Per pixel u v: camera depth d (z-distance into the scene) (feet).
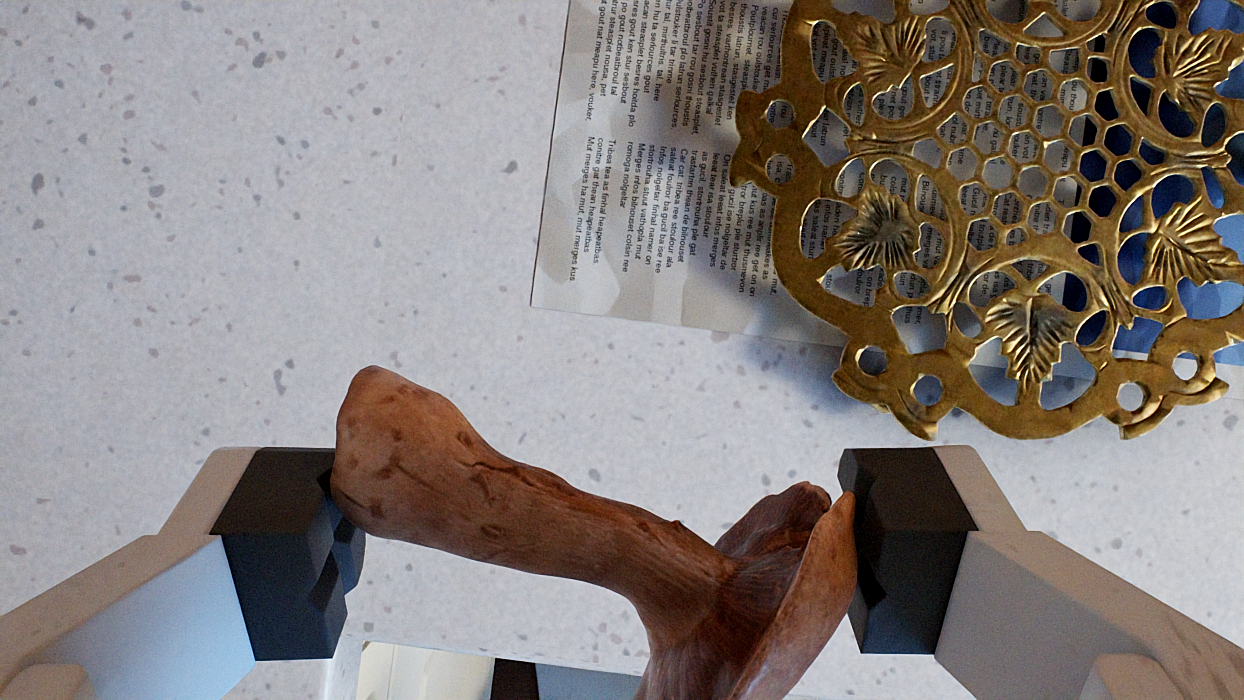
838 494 0.928
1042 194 0.927
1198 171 0.881
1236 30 0.928
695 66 0.924
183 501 0.294
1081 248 0.927
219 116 0.923
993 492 0.306
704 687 0.286
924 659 0.929
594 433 0.926
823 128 0.925
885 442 0.928
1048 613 0.267
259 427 0.924
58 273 0.922
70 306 0.922
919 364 0.881
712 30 0.924
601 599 0.927
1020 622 0.278
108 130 0.922
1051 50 0.880
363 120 0.923
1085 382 0.929
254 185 0.923
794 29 0.878
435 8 0.923
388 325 0.924
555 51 0.924
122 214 0.922
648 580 0.310
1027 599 0.273
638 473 0.926
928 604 0.306
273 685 0.925
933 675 0.929
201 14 0.922
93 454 0.923
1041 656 0.274
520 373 0.925
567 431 0.926
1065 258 0.881
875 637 0.313
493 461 0.312
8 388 0.922
